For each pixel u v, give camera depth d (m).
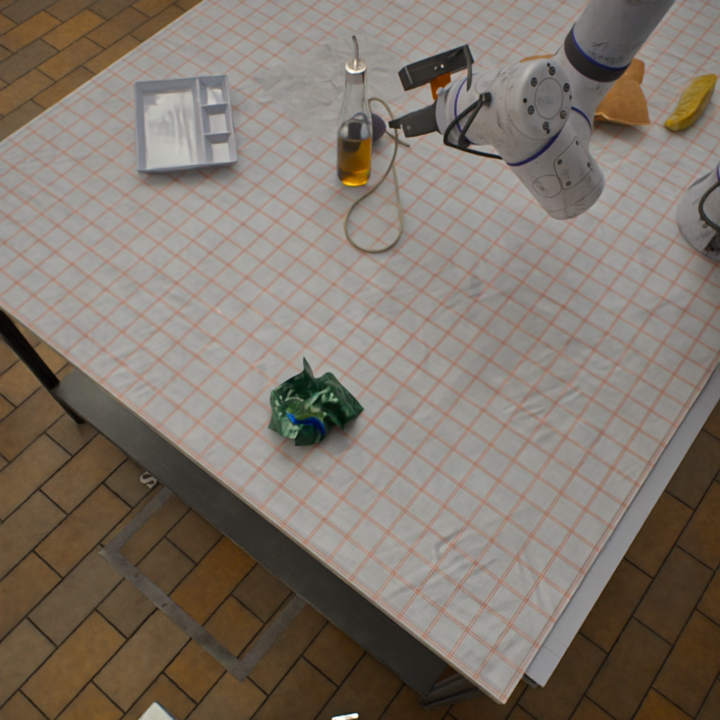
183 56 1.396
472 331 1.127
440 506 0.995
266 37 1.429
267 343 1.106
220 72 1.379
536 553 0.969
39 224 1.198
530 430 1.052
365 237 1.206
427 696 1.447
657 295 1.170
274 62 1.396
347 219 1.223
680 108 1.345
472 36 1.450
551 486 1.013
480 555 0.965
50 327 1.107
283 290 1.152
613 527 0.989
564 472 1.024
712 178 1.164
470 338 1.121
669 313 1.155
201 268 1.167
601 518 0.994
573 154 0.969
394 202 1.243
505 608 0.934
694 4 1.519
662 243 1.220
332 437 1.037
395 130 1.203
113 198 1.228
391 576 0.948
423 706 1.644
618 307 1.157
